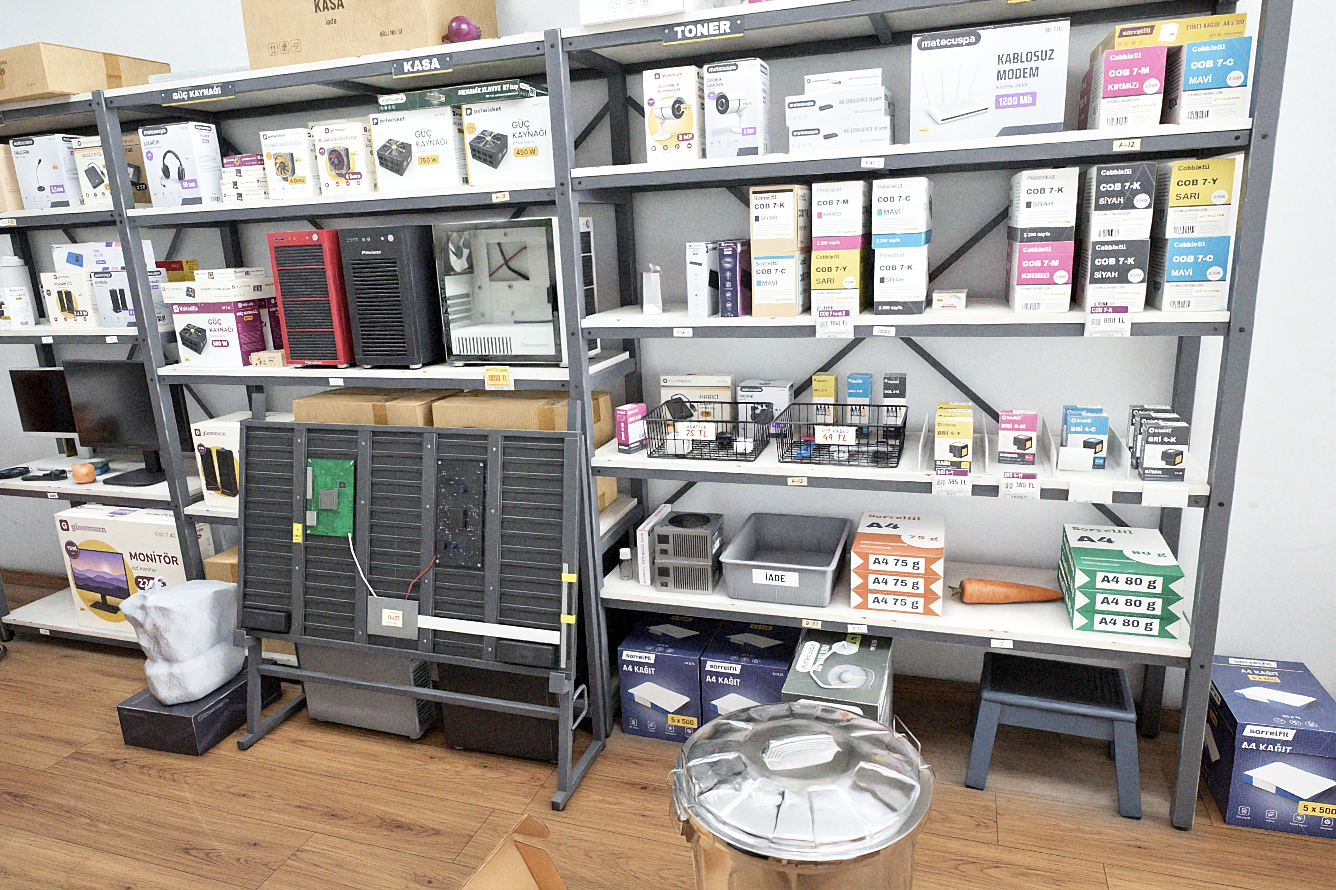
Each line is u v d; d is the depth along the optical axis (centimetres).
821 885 127.2
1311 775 185.3
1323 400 199.3
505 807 210.9
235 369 248.1
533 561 211.0
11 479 297.9
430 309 233.9
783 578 210.6
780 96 221.6
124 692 275.2
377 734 244.8
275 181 232.7
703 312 199.7
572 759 228.8
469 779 222.5
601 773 222.3
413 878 189.0
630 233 238.2
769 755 141.3
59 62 239.4
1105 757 218.9
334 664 243.5
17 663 298.4
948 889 178.6
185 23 274.4
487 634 214.6
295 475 233.1
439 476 218.5
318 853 198.2
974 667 242.3
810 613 208.5
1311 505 205.4
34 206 263.3
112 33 284.5
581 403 213.9
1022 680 208.8
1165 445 176.3
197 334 255.0
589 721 246.2
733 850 128.2
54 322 272.7
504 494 213.3
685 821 137.3
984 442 199.9
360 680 232.5
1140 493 178.0
